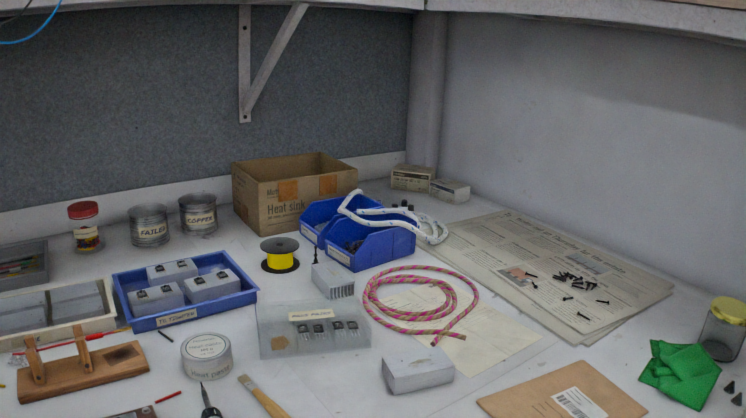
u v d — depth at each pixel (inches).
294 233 44.75
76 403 21.59
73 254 37.60
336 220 41.47
